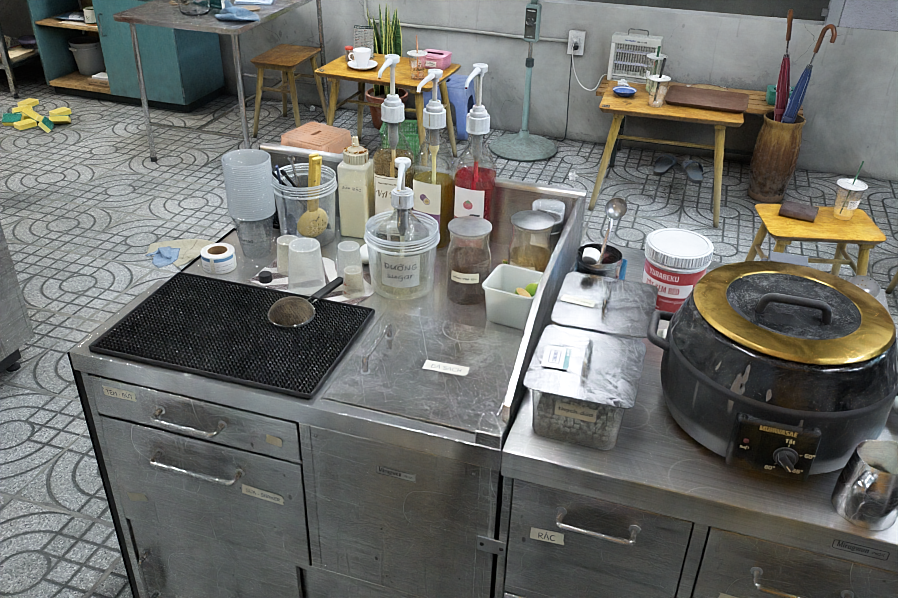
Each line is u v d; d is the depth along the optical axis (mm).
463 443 1237
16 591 1994
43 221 3663
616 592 1292
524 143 4491
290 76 4394
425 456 1276
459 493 1294
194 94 4919
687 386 1195
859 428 1124
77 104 4999
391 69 1610
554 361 1231
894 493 1071
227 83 5227
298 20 4863
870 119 4180
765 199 4015
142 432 1457
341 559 1470
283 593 1587
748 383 1119
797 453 1120
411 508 1346
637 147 4617
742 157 4467
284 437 1350
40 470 2343
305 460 1367
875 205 4028
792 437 1110
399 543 1399
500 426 1229
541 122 4715
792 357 1091
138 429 1457
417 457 1283
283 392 1319
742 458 1152
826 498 1149
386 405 1299
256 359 1392
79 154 4332
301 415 1314
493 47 4584
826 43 4069
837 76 4127
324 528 1441
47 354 2816
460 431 1256
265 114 4943
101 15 4716
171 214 3757
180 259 3396
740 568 1189
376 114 4706
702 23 4194
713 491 1154
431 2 4565
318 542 1466
